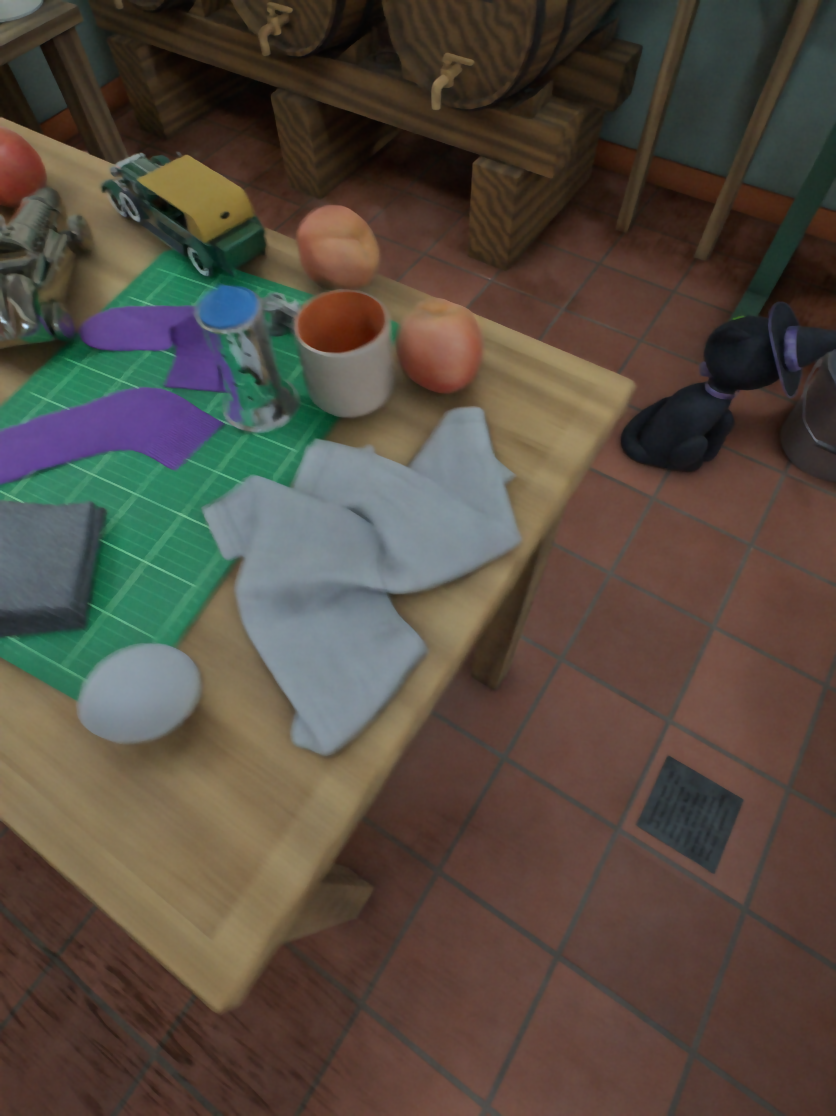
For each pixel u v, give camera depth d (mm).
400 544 472
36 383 596
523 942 1057
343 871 920
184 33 1900
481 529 482
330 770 423
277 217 2020
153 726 398
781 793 1159
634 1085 964
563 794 1168
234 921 382
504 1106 956
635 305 1786
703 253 1854
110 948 1066
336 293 529
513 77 1418
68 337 608
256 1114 958
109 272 675
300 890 391
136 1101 968
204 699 448
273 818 410
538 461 541
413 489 505
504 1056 984
